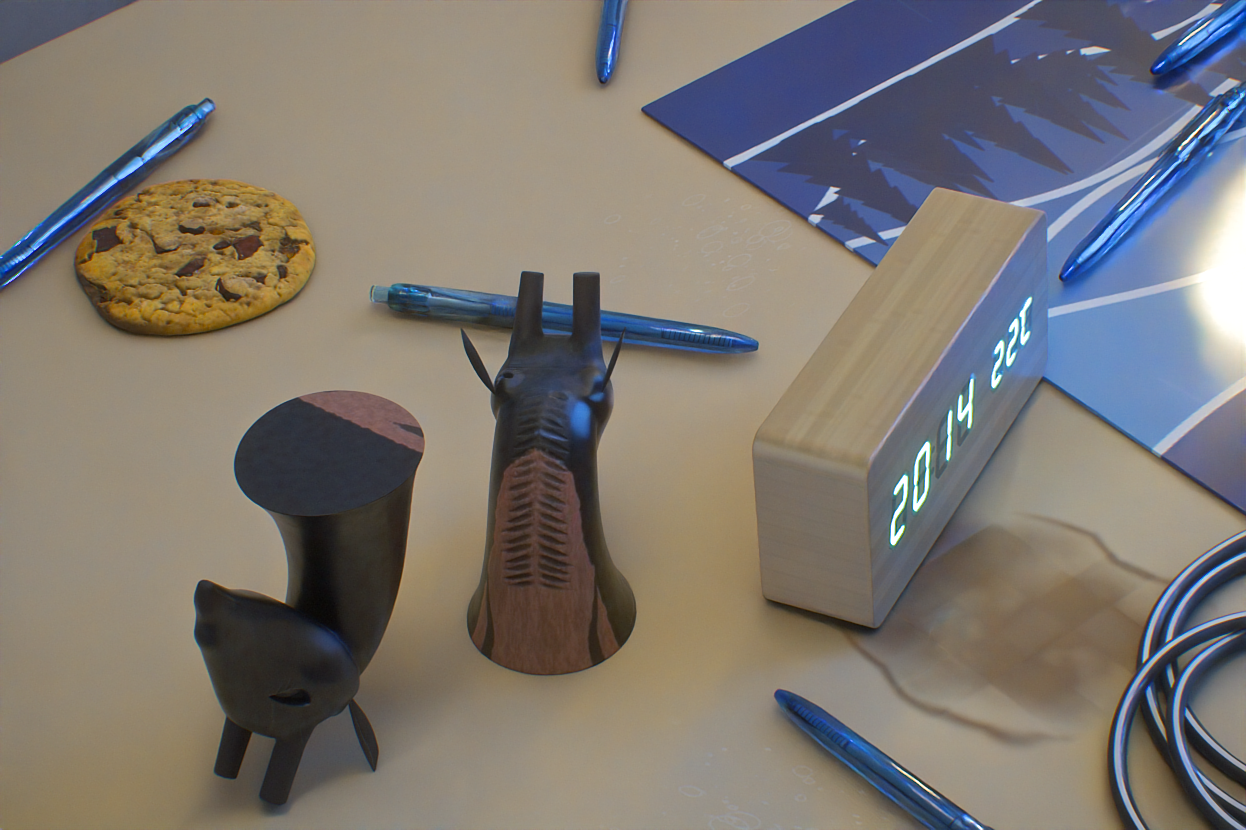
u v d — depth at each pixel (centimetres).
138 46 145.7
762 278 132.7
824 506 115.2
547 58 144.0
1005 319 122.3
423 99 142.1
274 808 113.0
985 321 120.4
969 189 136.1
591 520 115.4
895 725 114.9
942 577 120.0
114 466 125.8
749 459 125.0
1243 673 116.1
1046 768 113.2
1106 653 117.0
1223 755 112.5
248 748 115.1
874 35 144.1
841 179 136.8
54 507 124.3
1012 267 121.7
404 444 110.2
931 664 116.9
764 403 127.3
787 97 141.0
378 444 110.3
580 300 116.5
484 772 114.0
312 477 109.1
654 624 118.9
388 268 133.9
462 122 140.8
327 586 111.4
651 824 112.0
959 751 114.0
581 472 114.7
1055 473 123.9
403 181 138.0
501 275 133.3
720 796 112.8
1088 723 114.7
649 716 115.6
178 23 146.9
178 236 134.1
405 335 130.8
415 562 121.6
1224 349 128.4
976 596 119.3
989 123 139.3
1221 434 124.8
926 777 113.1
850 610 117.5
